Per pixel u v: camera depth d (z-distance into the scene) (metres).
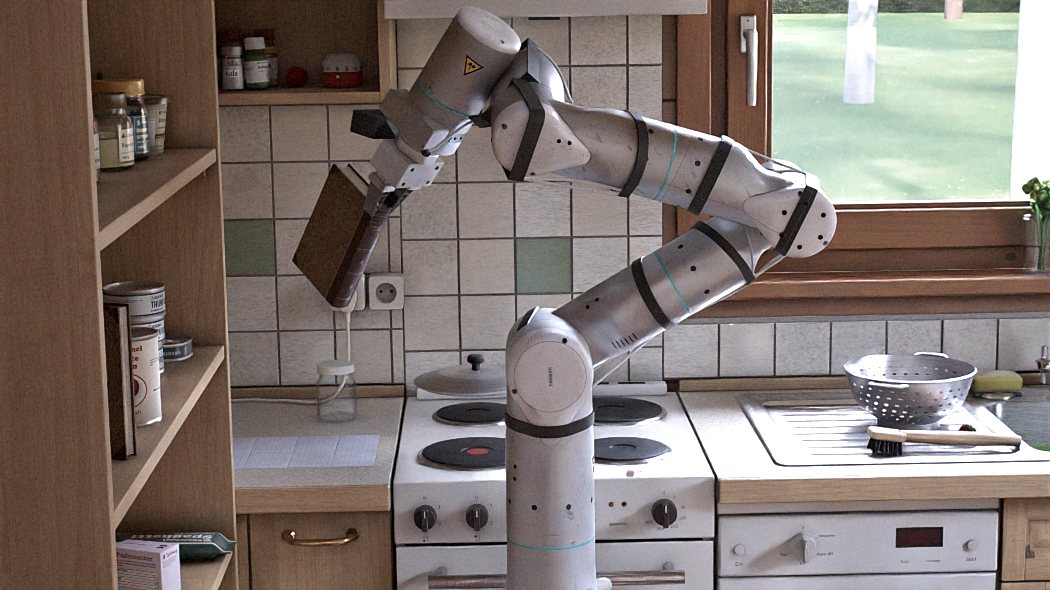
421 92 2.594
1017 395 3.418
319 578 2.966
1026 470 2.945
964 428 3.118
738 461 3.021
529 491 2.607
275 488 2.906
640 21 3.399
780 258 2.648
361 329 3.487
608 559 2.952
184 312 2.779
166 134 2.734
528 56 2.580
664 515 2.914
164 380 2.557
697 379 3.509
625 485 2.938
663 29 3.411
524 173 2.503
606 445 3.100
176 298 2.776
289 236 3.450
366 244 2.729
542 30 3.397
